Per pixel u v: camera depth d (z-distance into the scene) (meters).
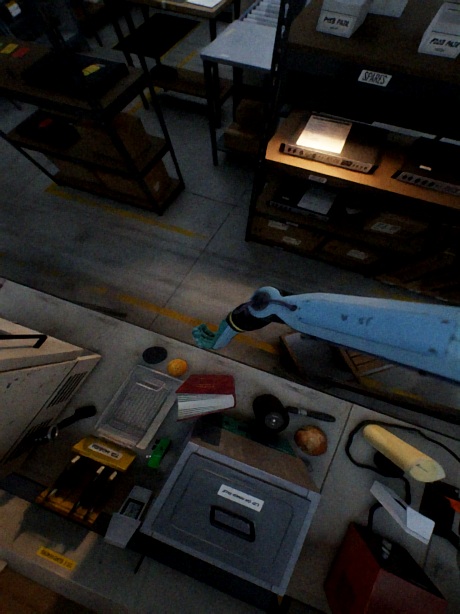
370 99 1.069
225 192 2.034
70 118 1.537
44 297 0.789
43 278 1.757
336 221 1.364
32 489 0.612
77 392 0.693
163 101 2.411
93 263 1.801
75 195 2.011
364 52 0.572
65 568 0.491
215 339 0.391
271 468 0.463
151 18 2.900
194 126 2.296
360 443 0.656
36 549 0.507
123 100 1.100
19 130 1.498
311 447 0.600
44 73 1.047
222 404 0.496
